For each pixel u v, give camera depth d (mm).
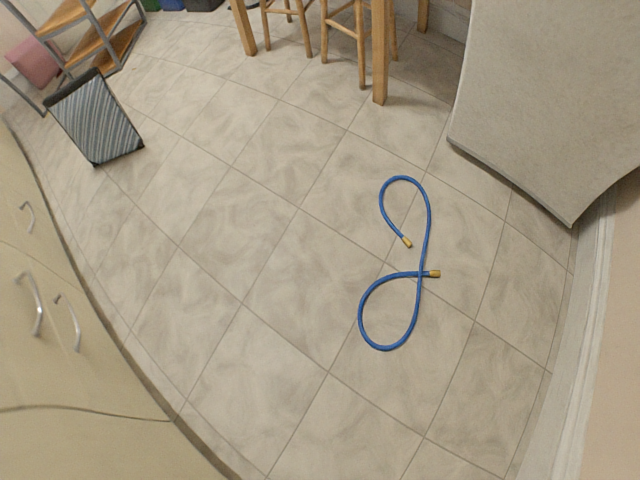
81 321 649
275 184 1042
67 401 350
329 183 1012
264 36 1260
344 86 1166
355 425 742
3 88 1905
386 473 680
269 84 1233
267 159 1086
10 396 273
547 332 718
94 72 841
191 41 1498
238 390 817
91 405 410
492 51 608
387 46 910
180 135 1211
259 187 1048
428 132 1032
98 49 1384
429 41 1220
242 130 1157
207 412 803
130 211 1112
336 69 1210
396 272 865
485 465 625
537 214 858
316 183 1019
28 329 387
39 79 1884
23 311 409
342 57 1234
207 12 1612
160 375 859
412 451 690
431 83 1118
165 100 1327
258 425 775
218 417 795
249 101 1212
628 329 475
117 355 710
